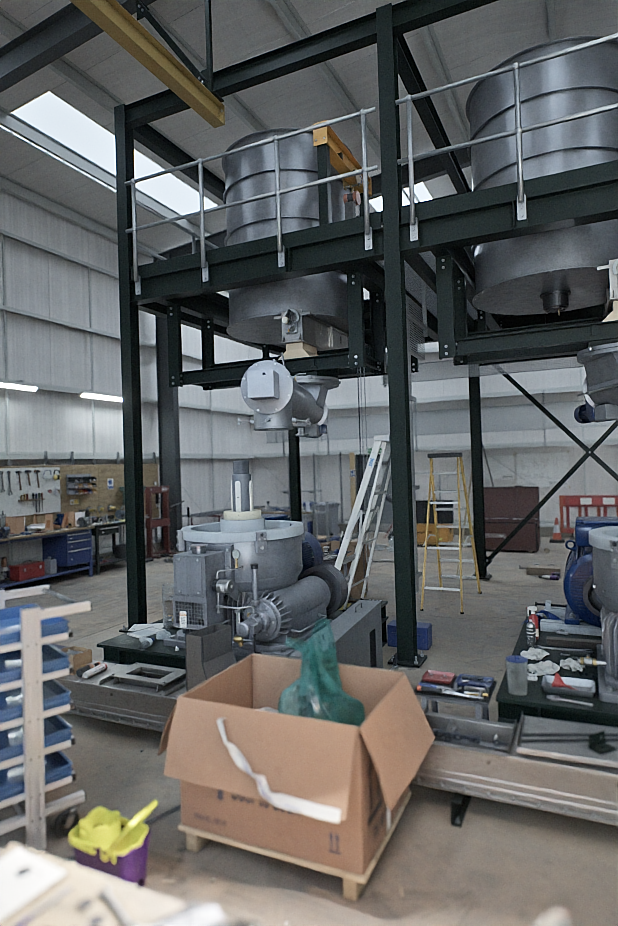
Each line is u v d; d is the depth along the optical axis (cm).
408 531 539.5
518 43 840.2
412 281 719.9
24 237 1061.0
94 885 153.8
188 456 1443.1
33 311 1073.0
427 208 532.9
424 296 670.3
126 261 681.3
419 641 582.3
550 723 315.8
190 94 555.6
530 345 534.9
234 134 975.9
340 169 632.2
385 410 1577.5
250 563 458.4
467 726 335.8
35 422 1068.8
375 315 669.2
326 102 924.9
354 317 600.0
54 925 140.6
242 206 685.9
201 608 460.4
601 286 592.1
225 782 261.4
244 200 606.5
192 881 265.1
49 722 326.7
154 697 387.4
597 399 554.6
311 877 265.3
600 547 367.5
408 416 554.2
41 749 289.3
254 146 602.5
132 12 647.2
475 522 922.8
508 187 503.2
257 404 482.0
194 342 1514.6
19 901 148.2
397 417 543.8
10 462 1019.7
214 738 272.5
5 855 166.5
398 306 543.2
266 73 605.3
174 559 443.6
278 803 247.7
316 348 675.1
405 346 555.4
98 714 413.2
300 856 261.6
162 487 1283.6
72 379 1149.5
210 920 138.2
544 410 887.3
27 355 1058.3
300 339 637.4
